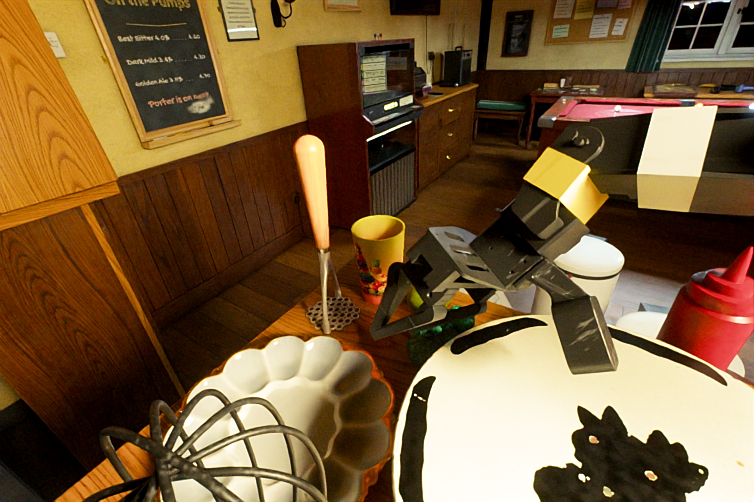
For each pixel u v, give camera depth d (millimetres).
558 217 230
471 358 322
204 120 1992
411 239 2862
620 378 294
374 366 424
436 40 4079
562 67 4835
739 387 282
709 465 234
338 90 2373
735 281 295
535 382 296
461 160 4531
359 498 302
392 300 280
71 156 1063
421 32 3758
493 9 4971
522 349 327
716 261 2379
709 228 2754
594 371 216
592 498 221
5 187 961
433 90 3838
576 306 223
